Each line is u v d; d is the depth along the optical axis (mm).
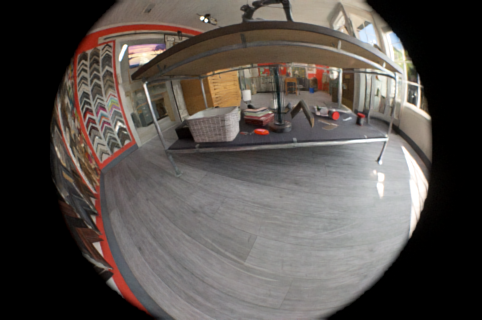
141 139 2146
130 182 839
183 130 837
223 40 398
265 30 319
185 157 1131
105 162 1046
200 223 515
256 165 880
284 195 607
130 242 325
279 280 226
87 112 615
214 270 294
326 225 380
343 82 1979
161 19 1058
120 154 1330
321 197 526
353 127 643
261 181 733
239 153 1058
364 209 339
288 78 3676
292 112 853
